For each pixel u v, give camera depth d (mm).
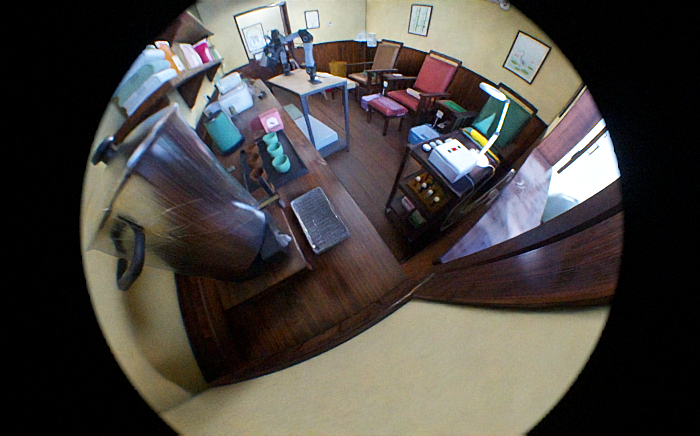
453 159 583
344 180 1590
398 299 238
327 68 2597
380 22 1567
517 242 99
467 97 1602
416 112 1629
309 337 342
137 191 54
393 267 414
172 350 125
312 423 51
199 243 140
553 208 1136
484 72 1094
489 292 84
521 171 397
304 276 407
